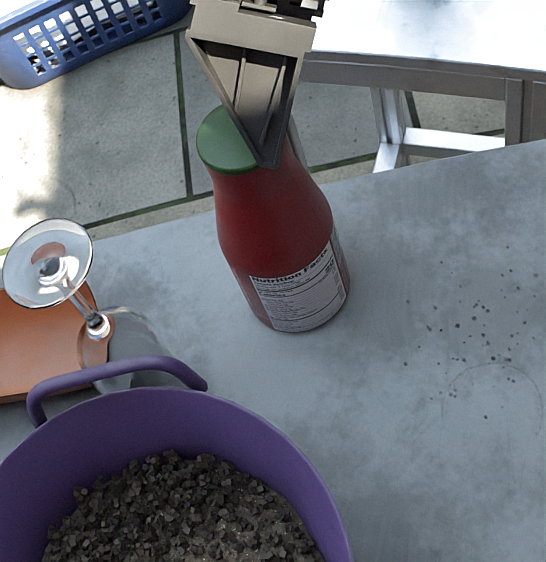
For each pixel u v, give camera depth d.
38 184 1.816
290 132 1.011
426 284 0.752
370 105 1.858
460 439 0.712
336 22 0.847
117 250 0.766
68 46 1.930
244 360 0.733
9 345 0.731
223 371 0.731
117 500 0.620
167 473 0.629
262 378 0.728
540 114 0.886
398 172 0.785
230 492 0.631
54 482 0.611
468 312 0.744
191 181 1.810
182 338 0.740
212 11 0.476
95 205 1.795
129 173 1.817
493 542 0.688
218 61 0.511
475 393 0.723
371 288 0.751
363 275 0.755
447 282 0.752
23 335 0.731
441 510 0.695
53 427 0.584
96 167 1.825
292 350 0.735
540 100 0.865
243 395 0.724
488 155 0.790
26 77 1.848
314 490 0.582
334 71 0.867
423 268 0.757
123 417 0.603
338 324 0.742
